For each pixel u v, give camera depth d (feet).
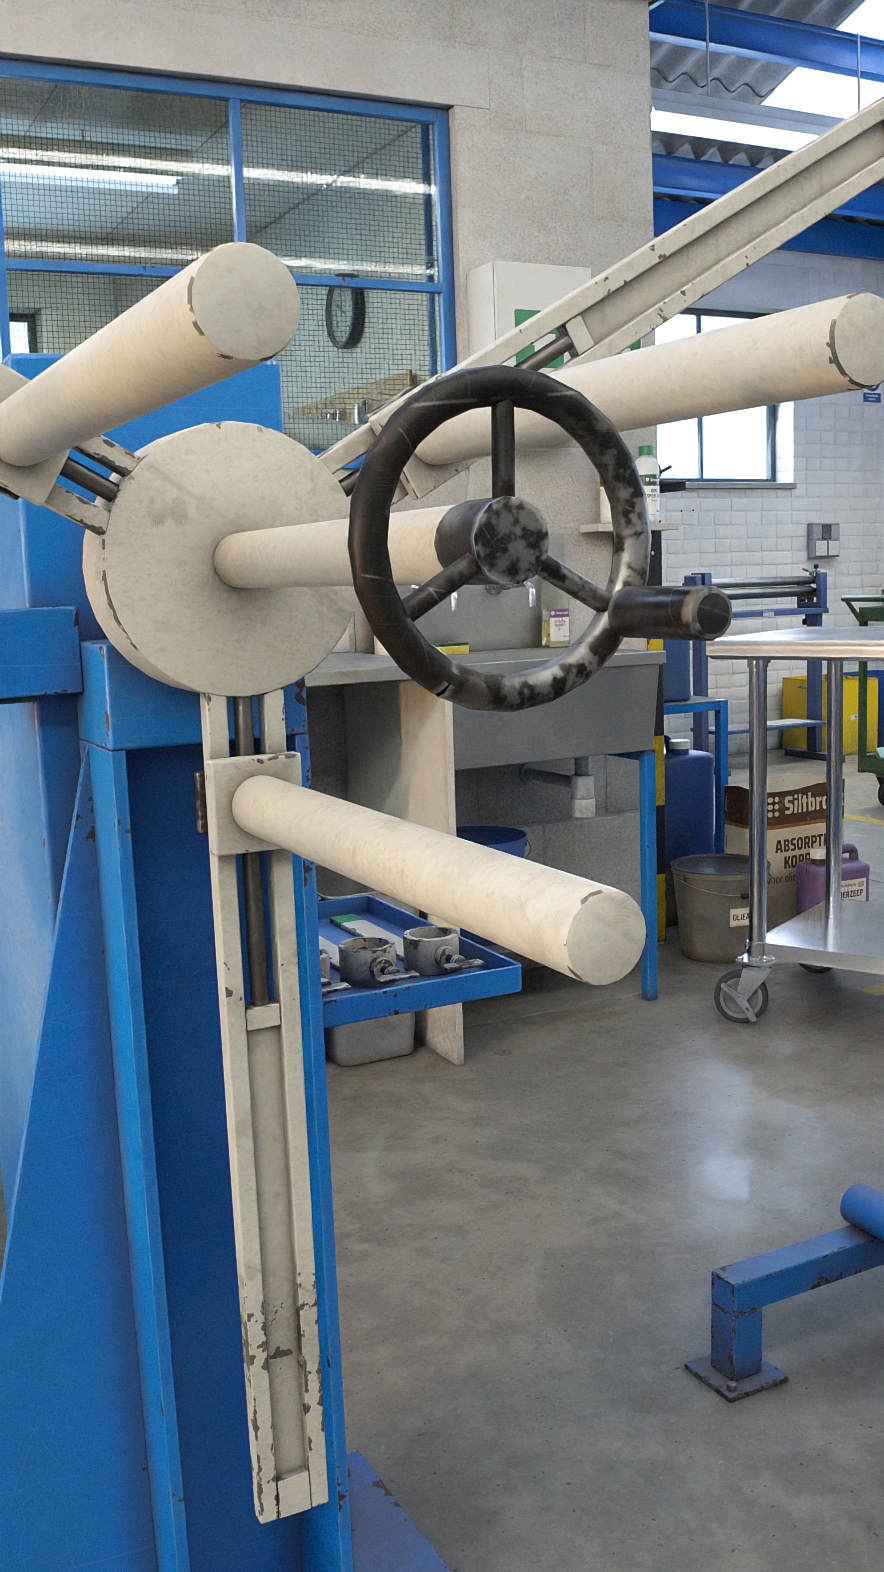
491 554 1.831
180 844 3.416
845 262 26.036
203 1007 3.495
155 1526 3.480
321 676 9.207
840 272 26.026
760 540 25.926
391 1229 7.667
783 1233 7.433
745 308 25.393
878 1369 6.115
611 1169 8.333
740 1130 8.828
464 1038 10.795
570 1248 7.373
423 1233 7.607
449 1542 5.115
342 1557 3.517
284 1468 3.159
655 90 17.972
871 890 15.068
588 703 10.824
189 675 2.801
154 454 2.714
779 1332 6.462
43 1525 3.364
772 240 3.321
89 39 9.914
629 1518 5.208
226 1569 3.722
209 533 2.783
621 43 11.881
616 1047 10.461
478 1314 6.741
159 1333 3.212
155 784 3.369
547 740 10.716
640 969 12.461
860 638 10.010
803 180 3.369
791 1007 11.229
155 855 3.391
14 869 3.689
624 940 1.745
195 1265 3.571
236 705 2.874
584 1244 7.411
